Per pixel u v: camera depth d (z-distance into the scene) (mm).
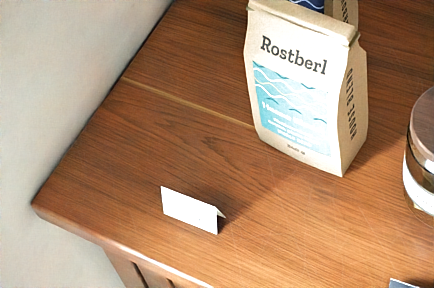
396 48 1149
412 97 1103
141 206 1073
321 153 1022
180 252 1031
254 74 968
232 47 1191
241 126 1117
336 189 1047
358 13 1191
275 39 919
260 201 1053
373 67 1138
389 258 988
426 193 940
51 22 1013
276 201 1050
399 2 1192
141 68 1193
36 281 1194
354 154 1061
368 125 1090
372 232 1009
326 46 883
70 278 1280
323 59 896
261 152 1091
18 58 981
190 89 1161
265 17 907
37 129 1065
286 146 1058
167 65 1190
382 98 1109
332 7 1027
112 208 1077
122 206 1077
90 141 1138
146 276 1275
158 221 1058
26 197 1097
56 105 1084
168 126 1133
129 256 1058
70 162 1125
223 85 1157
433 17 1169
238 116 1126
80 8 1057
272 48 925
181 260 1025
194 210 1026
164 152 1112
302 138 1015
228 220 1045
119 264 1297
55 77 1061
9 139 1020
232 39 1198
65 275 1263
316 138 997
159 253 1034
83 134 1146
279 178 1067
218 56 1185
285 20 895
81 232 1079
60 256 1230
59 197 1098
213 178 1080
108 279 1398
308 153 1039
